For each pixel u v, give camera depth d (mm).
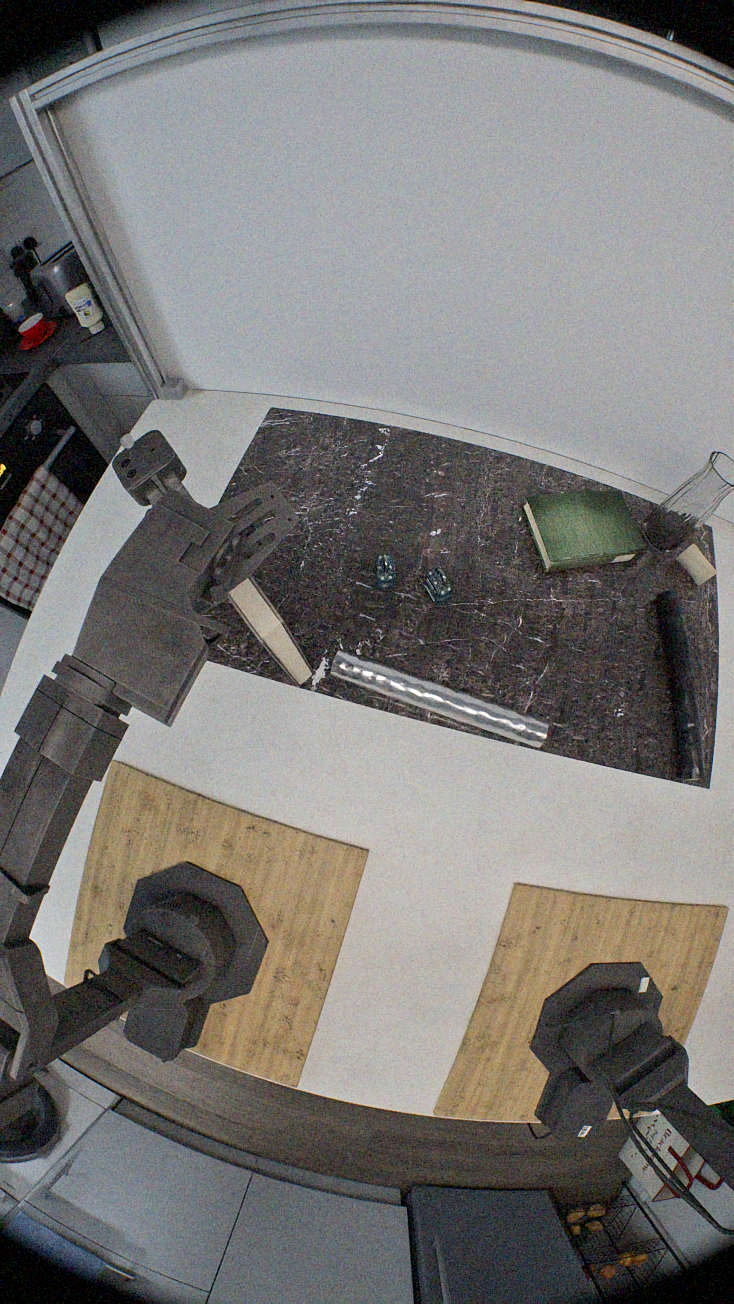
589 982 460
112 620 184
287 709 592
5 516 913
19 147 435
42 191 751
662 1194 624
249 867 520
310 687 599
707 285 325
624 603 635
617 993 437
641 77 129
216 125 263
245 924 490
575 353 511
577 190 286
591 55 127
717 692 593
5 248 780
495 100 209
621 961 474
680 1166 704
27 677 603
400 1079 439
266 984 474
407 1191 915
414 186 336
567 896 506
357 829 548
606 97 167
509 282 438
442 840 543
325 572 647
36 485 928
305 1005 466
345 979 488
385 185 341
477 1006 466
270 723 587
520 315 483
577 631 622
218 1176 771
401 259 444
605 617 628
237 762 571
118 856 518
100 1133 752
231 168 326
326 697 597
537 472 705
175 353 681
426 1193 850
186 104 228
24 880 142
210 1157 851
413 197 351
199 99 223
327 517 675
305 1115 1048
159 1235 438
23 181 654
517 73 171
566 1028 433
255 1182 792
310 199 371
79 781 171
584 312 442
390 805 557
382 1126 1035
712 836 531
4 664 1088
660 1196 616
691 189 225
